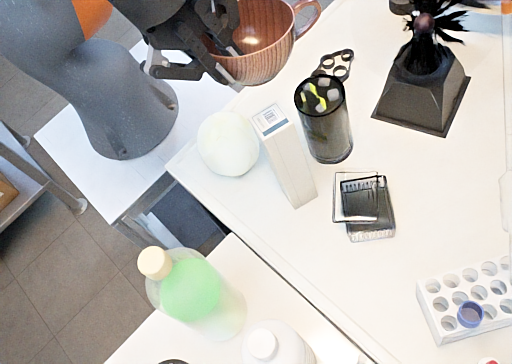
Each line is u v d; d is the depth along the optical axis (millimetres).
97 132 1121
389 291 720
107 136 1124
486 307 638
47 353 1812
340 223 787
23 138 2311
